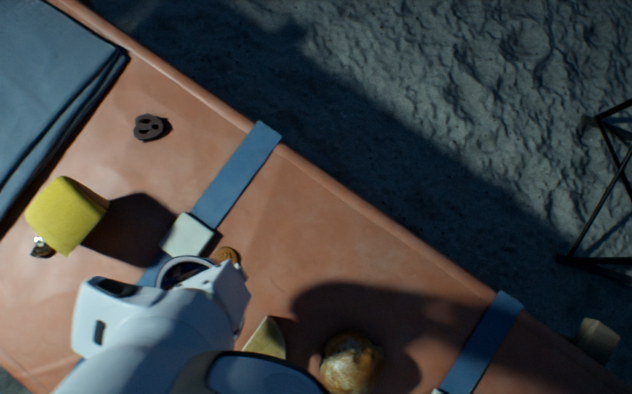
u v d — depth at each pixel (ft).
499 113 4.158
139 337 0.785
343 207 2.099
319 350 1.993
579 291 3.913
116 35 2.146
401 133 4.036
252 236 2.052
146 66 2.139
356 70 4.110
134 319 0.850
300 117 3.982
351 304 2.038
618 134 4.180
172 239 1.982
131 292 0.950
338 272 2.056
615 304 3.921
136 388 0.632
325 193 2.102
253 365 0.741
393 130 4.034
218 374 0.688
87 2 2.414
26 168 1.962
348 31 4.177
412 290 2.060
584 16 4.459
